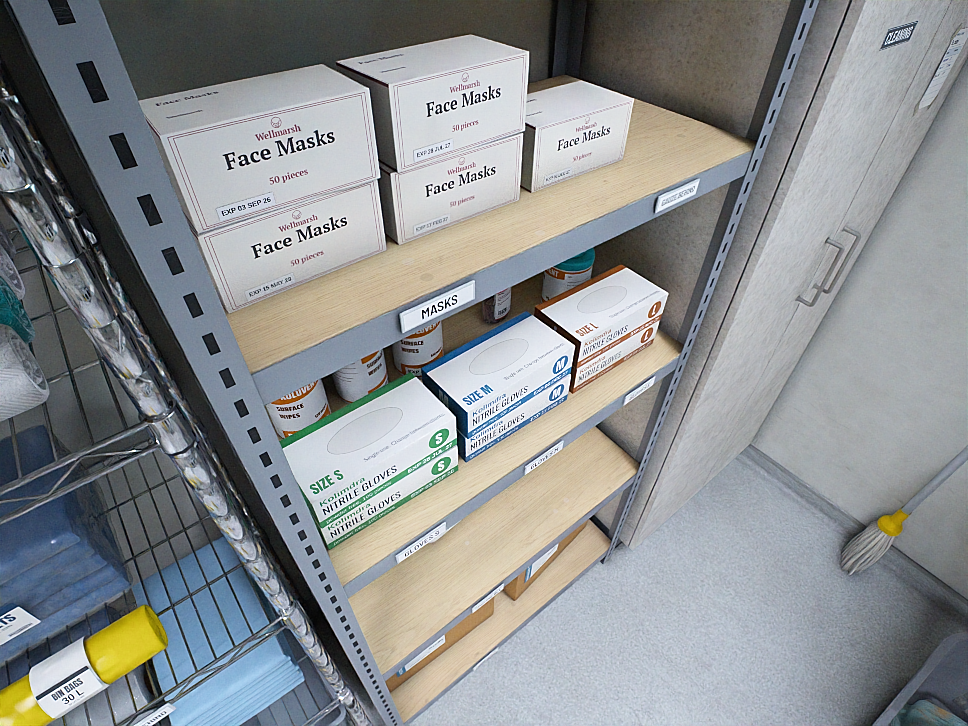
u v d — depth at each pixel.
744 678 1.528
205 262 0.473
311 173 0.481
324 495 0.707
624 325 0.996
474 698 1.492
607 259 1.233
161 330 0.853
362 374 0.943
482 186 0.621
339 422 0.797
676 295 1.118
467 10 0.877
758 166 0.839
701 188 0.766
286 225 0.494
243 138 0.428
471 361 0.893
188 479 0.477
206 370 0.417
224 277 0.483
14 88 0.553
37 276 0.699
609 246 1.210
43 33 0.251
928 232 1.292
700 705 1.479
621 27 0.946
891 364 1.500
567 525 1.301
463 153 0.578
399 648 1.095
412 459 0.794
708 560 1.791
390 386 0.850
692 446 1.416
